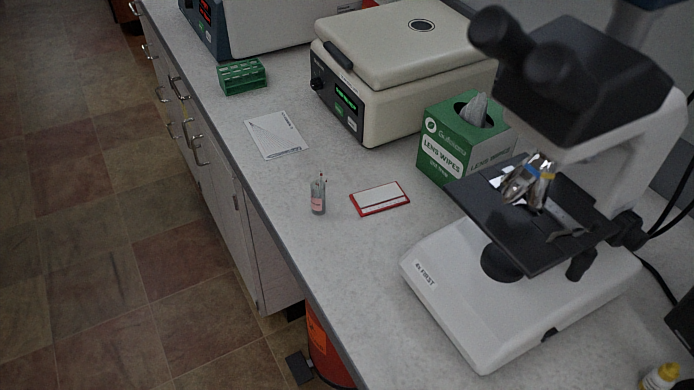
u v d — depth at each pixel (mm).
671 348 630
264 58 1118
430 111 774
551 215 547
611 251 645
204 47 1148
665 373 547
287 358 1497
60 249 1838
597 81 382
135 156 2220
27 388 1468
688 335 555
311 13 1101
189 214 1978
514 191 508
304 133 927
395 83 803
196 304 1684
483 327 582
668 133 509
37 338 1583
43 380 1486
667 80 418
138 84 2633
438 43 856
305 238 746
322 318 665
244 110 975
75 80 2647
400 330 639
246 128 934
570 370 606
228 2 992
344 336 632
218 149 1144
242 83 1005
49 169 2147
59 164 2171
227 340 1592
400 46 844
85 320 1632
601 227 538
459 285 619
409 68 801
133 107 2484
